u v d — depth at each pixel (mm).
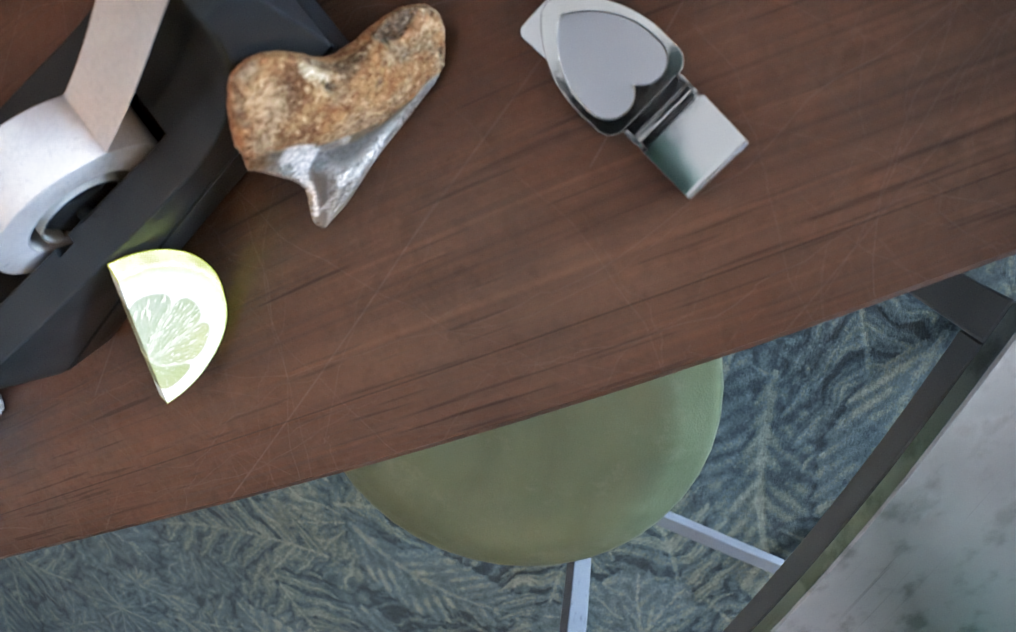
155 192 144
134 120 147
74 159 128
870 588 307
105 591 1703
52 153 126
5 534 269
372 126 150
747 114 147
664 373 176
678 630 1323
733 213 157
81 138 130
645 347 173
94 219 145
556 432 454
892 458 301
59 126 128
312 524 1410
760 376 1089
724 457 1156
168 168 143
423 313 183
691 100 144
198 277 171
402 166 169
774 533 1192
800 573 333
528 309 176
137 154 146
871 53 136
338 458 207
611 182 160
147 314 163
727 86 146
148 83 136
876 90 139
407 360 189
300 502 1394
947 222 145
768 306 163
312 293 188
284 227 182
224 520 1469
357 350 191
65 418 230
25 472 248
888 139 142
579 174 161
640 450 448
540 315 176
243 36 111
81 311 160
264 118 122
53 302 149
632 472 456
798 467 1134
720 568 1245
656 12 143
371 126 149
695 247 162
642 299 169
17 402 234
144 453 226
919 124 139
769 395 1097
